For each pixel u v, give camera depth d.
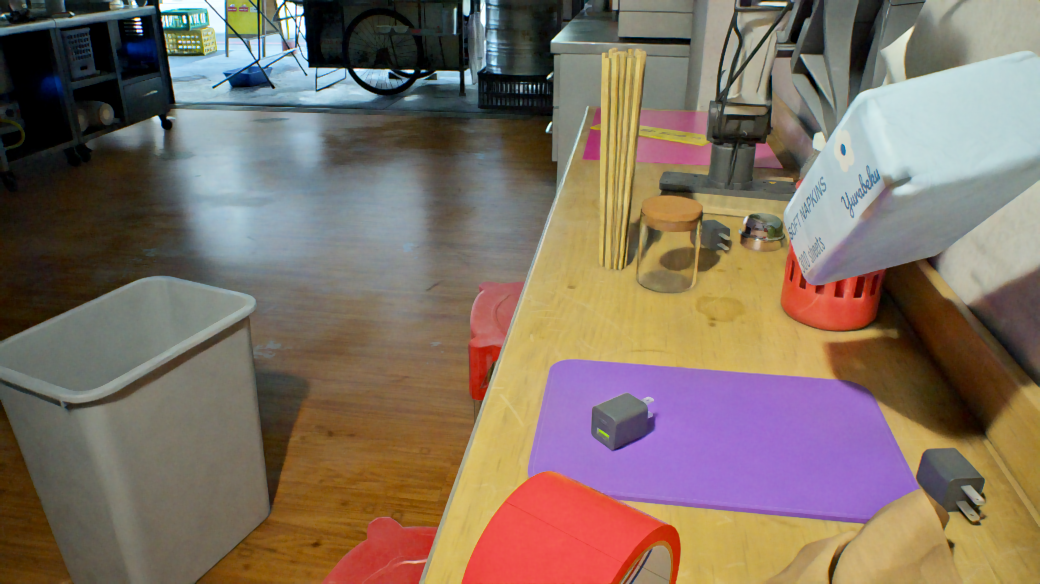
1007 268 0.588
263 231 3.220
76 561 1.373
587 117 1.634
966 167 0.363
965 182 0.367
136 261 2.911
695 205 0.795
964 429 0.580
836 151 0.415
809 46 0.520
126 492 1.231
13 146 3.742
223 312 1.470
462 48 5.834
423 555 0.873
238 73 6.304
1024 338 0.555
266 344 2.310
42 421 1.209
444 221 3.343
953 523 0.484
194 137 4.802
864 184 0.392
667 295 0.804
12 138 4.153
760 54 0.909
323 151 4.470
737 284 0.831
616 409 0.548
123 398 1.183
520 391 0.630
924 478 0.510
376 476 1.739
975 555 0.458
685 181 1.122
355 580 0.837
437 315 2.497
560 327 0.736
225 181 3.902
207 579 1.447
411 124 5.147
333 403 2.015
